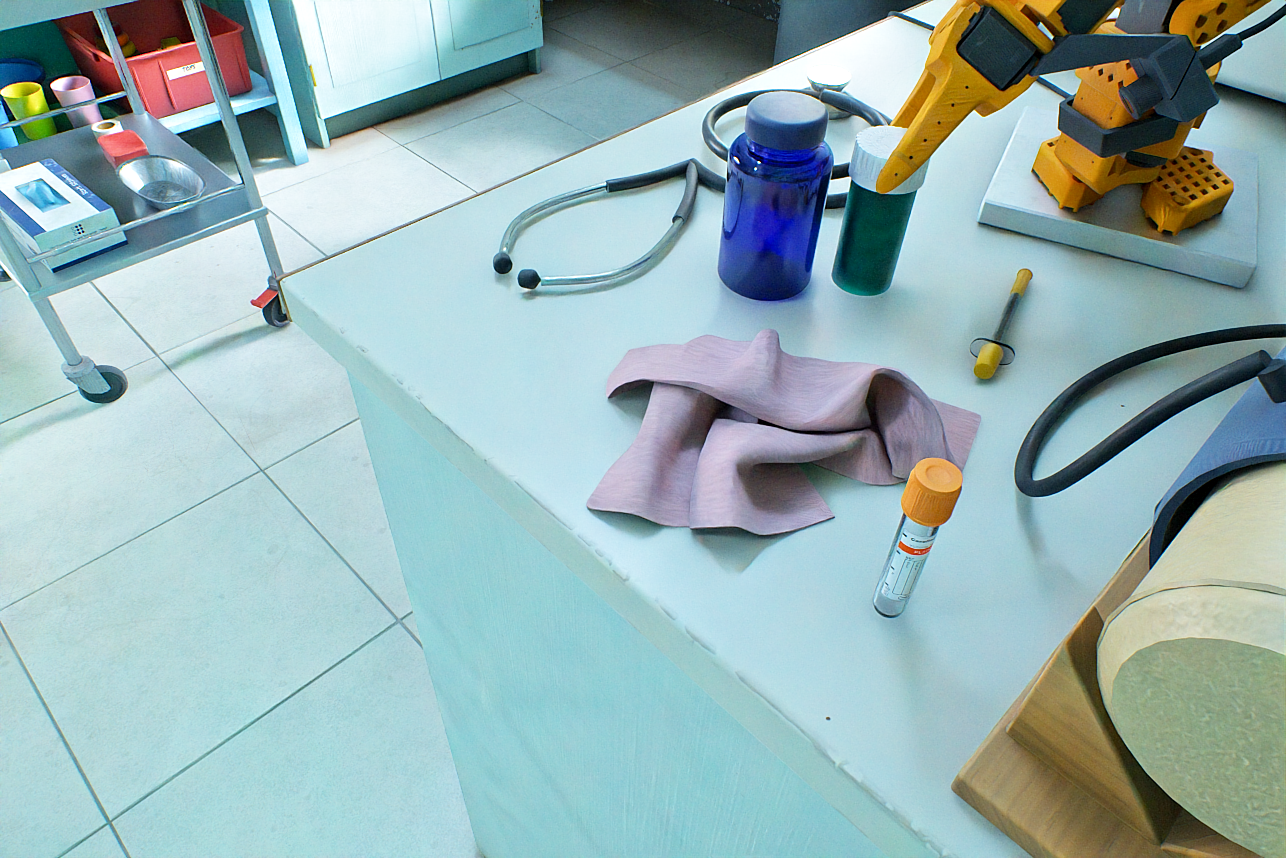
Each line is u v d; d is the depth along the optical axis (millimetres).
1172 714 239
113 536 1365
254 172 2167
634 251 526
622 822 565
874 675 328
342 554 1349
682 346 440
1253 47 656
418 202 2086
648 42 2807
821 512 382
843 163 564
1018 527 380
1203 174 536
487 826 931
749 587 355
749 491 380
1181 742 242
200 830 1057
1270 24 393
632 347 462
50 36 2092
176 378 1626
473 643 618
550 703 554
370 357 452
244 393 1601
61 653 1220
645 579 356
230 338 1712
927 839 287
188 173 1605
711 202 568
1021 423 427
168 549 1349
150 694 1179
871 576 360
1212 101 400
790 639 338
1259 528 237
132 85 1786
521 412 424
